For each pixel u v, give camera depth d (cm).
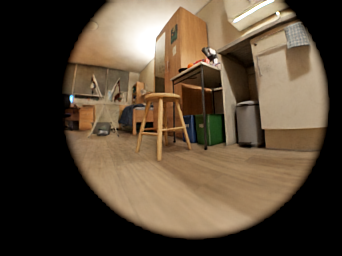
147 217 25.4
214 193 36.4
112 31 265.9
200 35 197.4
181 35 168.6
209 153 83.4
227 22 178.4
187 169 57.5
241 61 137.6
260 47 85.1
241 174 48.3
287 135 74.4
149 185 42.3
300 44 59.3
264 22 133.4
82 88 388.5
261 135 92.6
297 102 66.3
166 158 75.8
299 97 65.5
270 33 79.1
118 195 34.0
